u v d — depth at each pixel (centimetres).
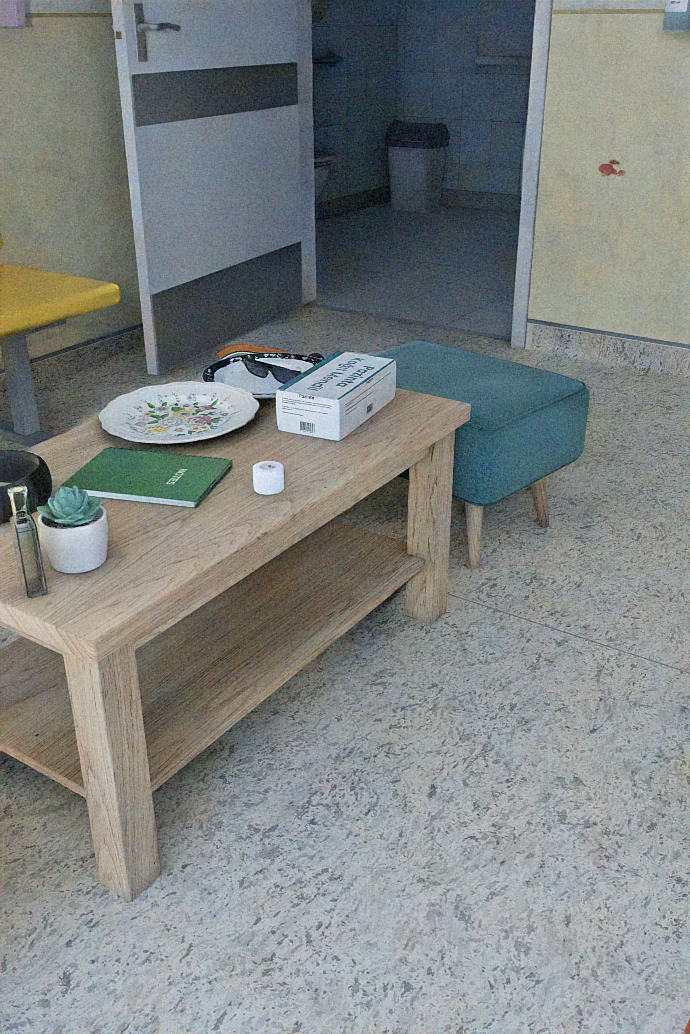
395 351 227.5
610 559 211.3
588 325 329.2
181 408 169.7
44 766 133.2
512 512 231.6
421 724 162.3
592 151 307.1
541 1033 112.9
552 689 170.6
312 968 120.8
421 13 572.9
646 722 162.5
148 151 293.4
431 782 150.0
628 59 291.2
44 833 141.1
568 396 204.9
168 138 300.2
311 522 139.6
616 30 290.1
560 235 323.0
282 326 372.6
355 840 139.5
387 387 172.5
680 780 150.1
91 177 304.9
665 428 278.2
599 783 149.6
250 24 324.4
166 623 124.4
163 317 316.0
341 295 413.7
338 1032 113.1
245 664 153.8
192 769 152.9
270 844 139.0
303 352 343.4
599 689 170.5
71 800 147.0
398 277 441.7
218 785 149.7
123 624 111.6
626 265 314.5
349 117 566.6
